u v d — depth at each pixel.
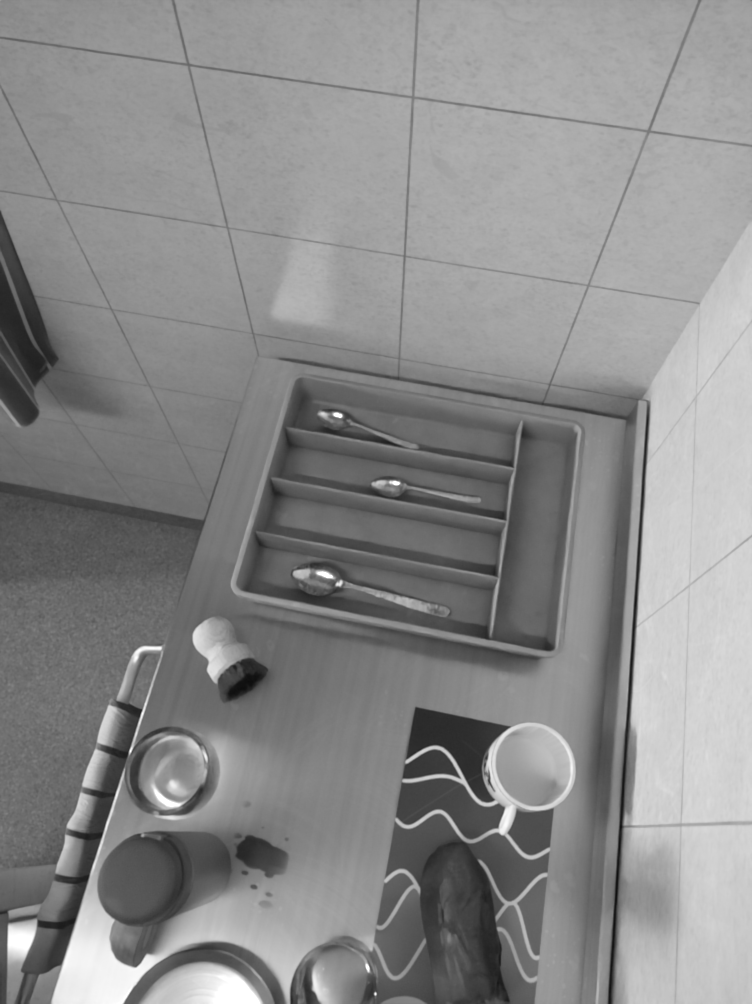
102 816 0.872
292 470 0.946
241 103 0.698
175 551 1.821
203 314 1.015
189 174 0.791
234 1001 0.715
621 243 0.759
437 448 0.960
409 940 0.737
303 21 0.615
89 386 1.270
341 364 1.057
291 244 0.856
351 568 0.894
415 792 0.792
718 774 0.551
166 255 0.918
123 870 0.562
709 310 0.775
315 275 0.897
